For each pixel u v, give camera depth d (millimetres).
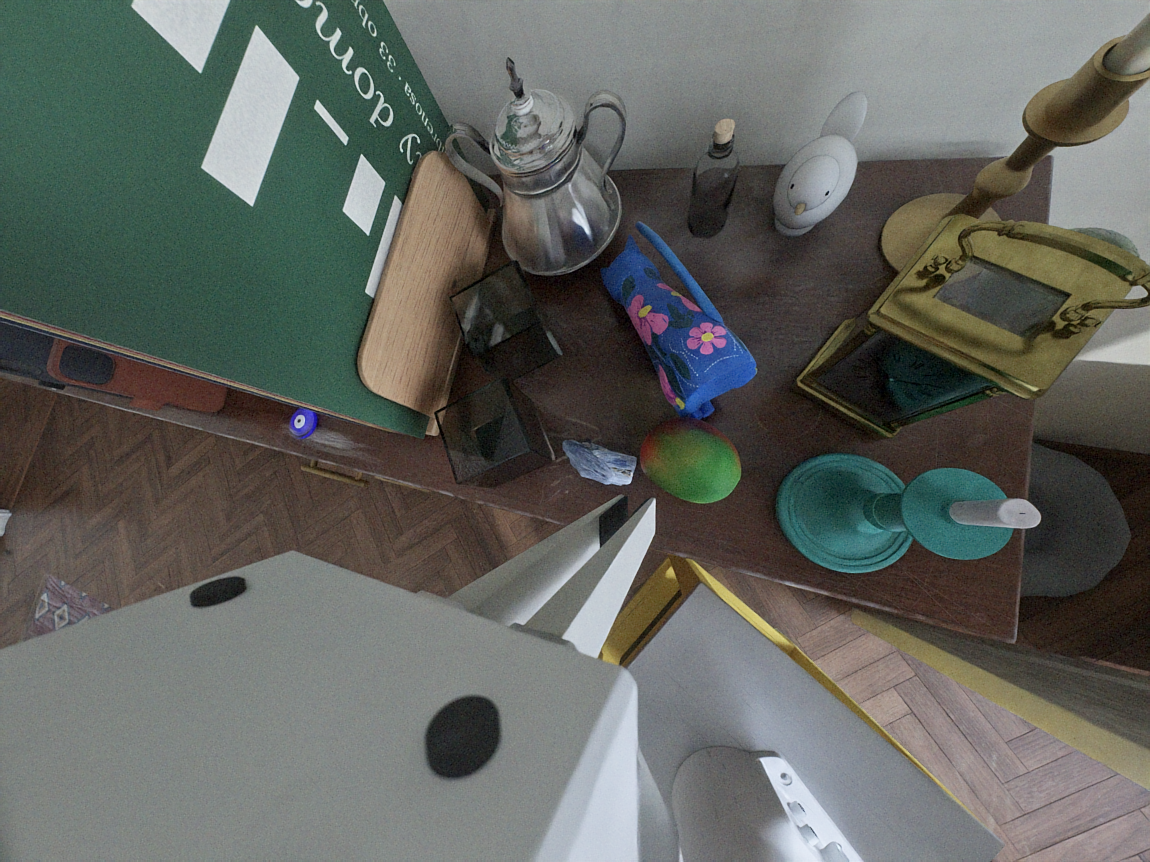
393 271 310
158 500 1760
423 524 1365
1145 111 286
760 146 378
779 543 309
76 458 1986
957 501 184
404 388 349
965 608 271
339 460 446
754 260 357
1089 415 750
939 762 886
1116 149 313
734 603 878
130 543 1760
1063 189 353
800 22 281
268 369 238
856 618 937
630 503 347
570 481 366
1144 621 839
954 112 314
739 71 320
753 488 322
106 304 167
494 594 81
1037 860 817
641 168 433
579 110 384
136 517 1780
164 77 171
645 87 349
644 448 309
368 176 280
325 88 239
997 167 253
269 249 226
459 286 400
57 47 143
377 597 51
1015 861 826
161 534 1715
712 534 324
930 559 281
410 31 347
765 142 373
